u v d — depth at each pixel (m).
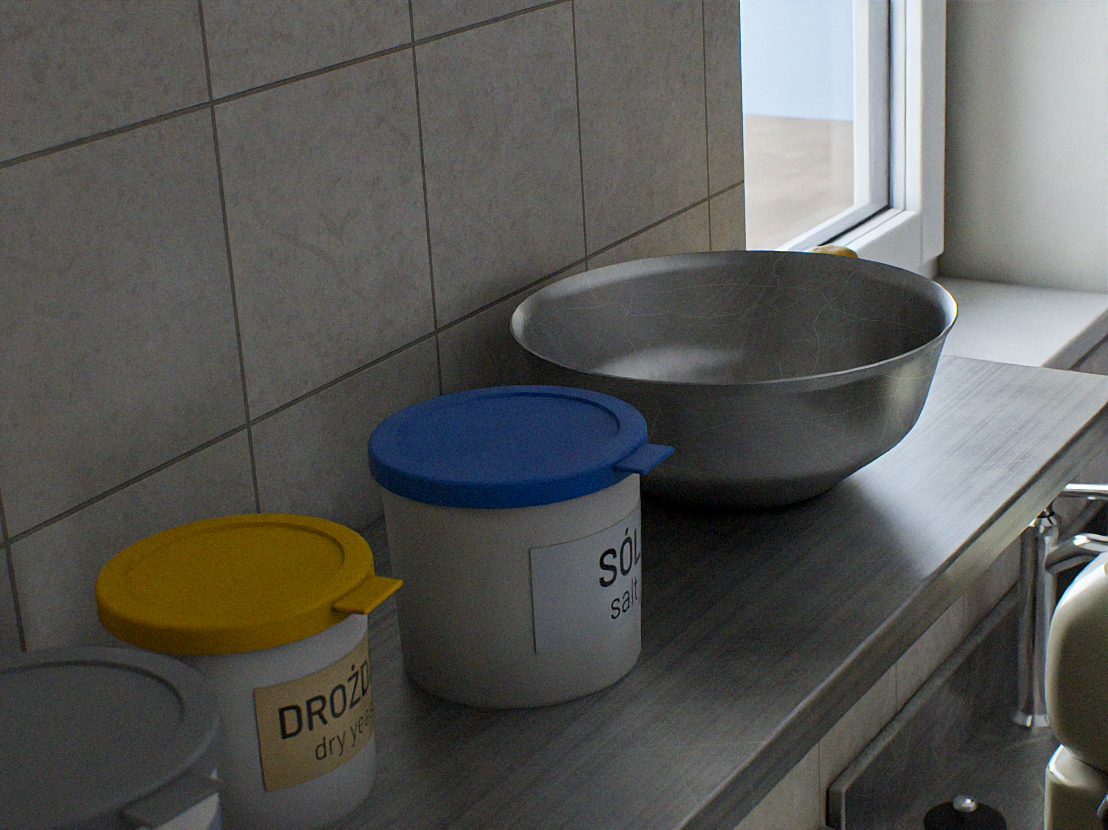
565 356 1.081
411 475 0.801
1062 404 1.127
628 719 0.815
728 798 0.768
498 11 1.060
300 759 0.733
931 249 2.122
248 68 0.900
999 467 1.045
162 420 0.884
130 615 0.715
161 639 0.708
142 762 0.597
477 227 1.071
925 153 2.072
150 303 0.868
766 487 0.964
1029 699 1.825
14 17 0.782
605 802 0.755
